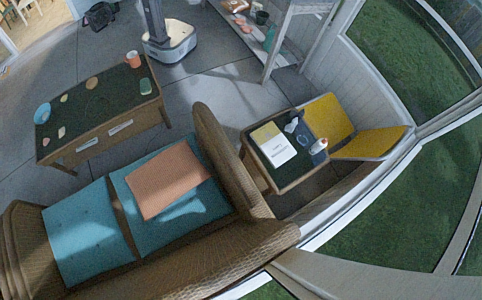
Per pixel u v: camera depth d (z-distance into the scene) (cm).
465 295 9.1
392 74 225.3
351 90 149.9
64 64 159.2
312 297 34.2
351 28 247.2
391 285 20.0
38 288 53.4
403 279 19.3
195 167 97.1
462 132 224.6
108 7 166.8
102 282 81.8
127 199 95.2
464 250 17.0
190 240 100.9
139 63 114.4
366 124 151.0
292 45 173.9
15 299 41.6
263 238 54.8
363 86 136.9
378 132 124.9
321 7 110.8
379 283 22.2
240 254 50.5
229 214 108.7
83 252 79.7
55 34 173.9
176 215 96.2
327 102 155.0
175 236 94.8
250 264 48.2
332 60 152.2
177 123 154.4
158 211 88.6
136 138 145.4
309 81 189.2
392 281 20.6
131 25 188.2
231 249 60.1
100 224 87.6
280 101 175.1
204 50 184.5
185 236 101.2
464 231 20.0
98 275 84.1
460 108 72.3
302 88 184.4
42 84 147.3
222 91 170.1
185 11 205.5
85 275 77.0
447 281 12.8
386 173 92.0
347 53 134.2
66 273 73.7
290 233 54.7
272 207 143.2
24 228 64.8
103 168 133.4
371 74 122.1
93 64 163.4
